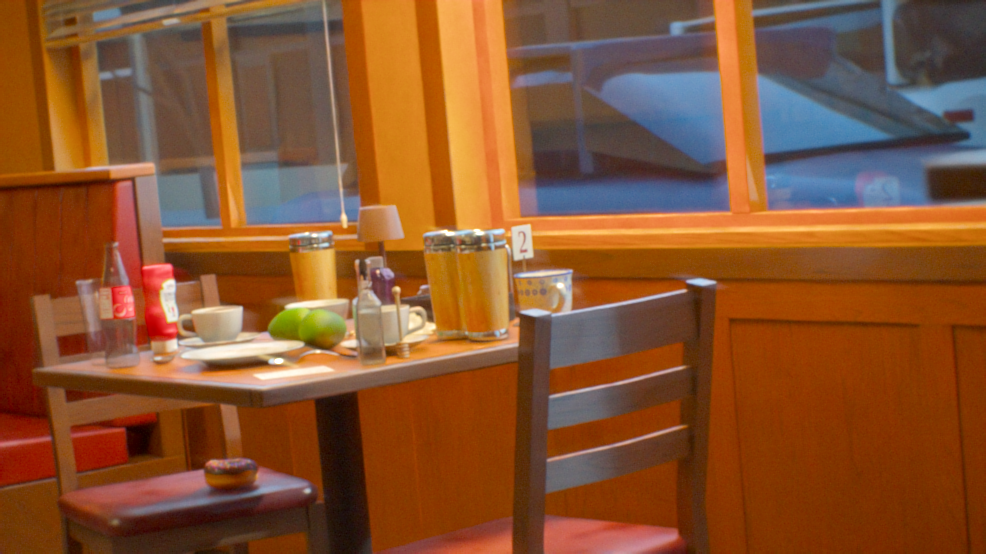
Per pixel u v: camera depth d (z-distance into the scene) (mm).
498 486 4508
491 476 4524
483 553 3329
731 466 3916
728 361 3887
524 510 3069
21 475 5210
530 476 3052
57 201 5595
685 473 3307
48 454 5249
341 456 3723
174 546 4037
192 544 4051
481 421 4528
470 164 4525
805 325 3722
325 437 3728
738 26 3897
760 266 3787
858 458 3660
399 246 4693
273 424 5224
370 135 4723
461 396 4575
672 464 4051
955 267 3429
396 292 3438
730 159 3945
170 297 3890
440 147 4518
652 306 3170
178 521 4018
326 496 3746
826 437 3715
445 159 4509
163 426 5422
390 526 4861
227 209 5444
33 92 6068
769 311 3786
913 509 3573
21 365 5766
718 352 3906
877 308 3579
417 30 4532
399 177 4660
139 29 5523
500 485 4502
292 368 3449
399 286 4708
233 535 4085
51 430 4341
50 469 5253
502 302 3565
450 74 4491
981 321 3403
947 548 3520
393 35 4612
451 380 4598
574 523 3488
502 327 3568
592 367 4207
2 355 5861
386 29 4630
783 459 3808
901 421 3570
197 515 4033
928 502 3544
